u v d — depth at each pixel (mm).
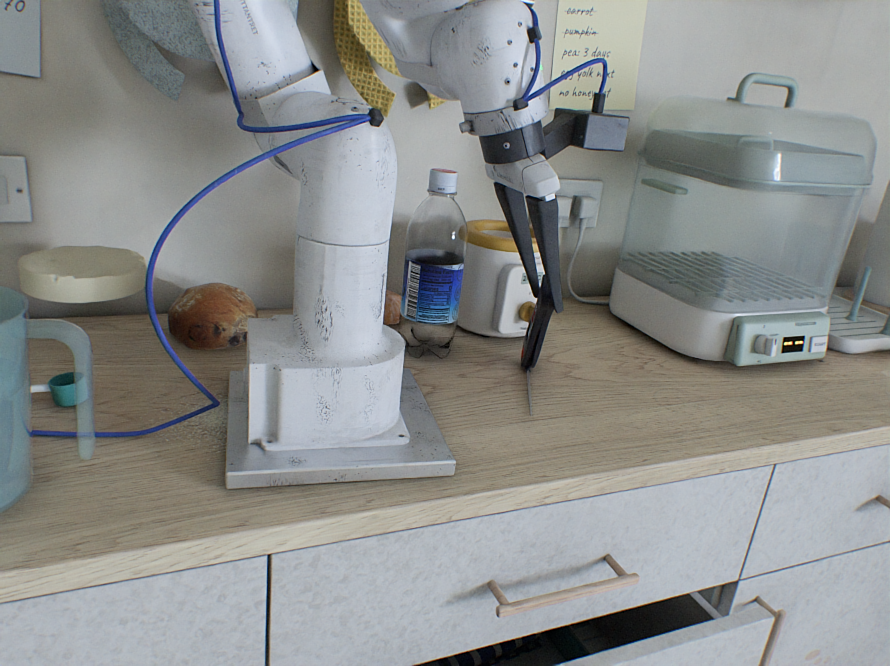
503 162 646
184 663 546
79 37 765
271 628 567
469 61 602
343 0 820
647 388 840
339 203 558
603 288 1183
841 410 841
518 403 766
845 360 1005
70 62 770
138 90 805
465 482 612
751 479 750
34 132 780
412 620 627
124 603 505
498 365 855
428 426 664
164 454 603
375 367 603
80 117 792
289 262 950
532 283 753
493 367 848
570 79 1014
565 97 1021
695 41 1076
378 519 564
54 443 600
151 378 728
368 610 601
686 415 783
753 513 775
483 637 673
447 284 814
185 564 509
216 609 539
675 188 889
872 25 1205
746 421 785
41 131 783
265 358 589
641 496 689
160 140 833
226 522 528
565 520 658
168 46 742
